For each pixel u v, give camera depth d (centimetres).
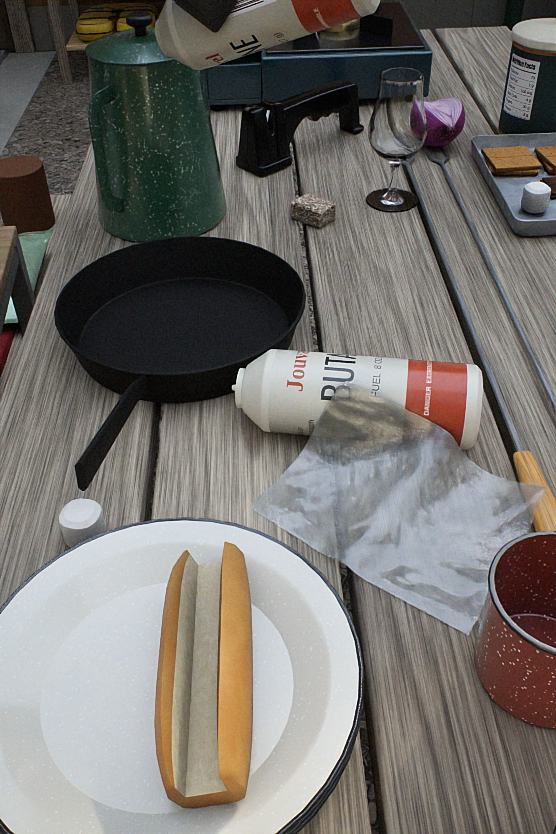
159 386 67.5
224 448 65.5
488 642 46.3
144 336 77.2
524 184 99.8
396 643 51.3
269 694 47.1
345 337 76.7
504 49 140.6
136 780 43.5
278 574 51.9
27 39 383.1
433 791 44.2
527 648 42.8
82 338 77.2
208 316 79.5
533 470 60.8
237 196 99.9
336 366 62.2
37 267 138.7
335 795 44.2
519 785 44.4
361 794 44.2
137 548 53.8
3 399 71.0
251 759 44.2
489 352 74.3
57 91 345.9
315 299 82.6
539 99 104.6
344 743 42.9
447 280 86.3
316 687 46.4
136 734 45.5
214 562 52.1
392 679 49.4
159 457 64.9
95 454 55.9
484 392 70.2
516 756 45.6
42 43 386.4
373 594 54.2
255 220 95.0
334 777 41.5
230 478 62.9
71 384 72.3
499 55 138.2
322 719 44.4
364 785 44.7
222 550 53.7
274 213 96.3
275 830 39.6
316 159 107.7
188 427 67.5
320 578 51.1
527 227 88.8
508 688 45.9
